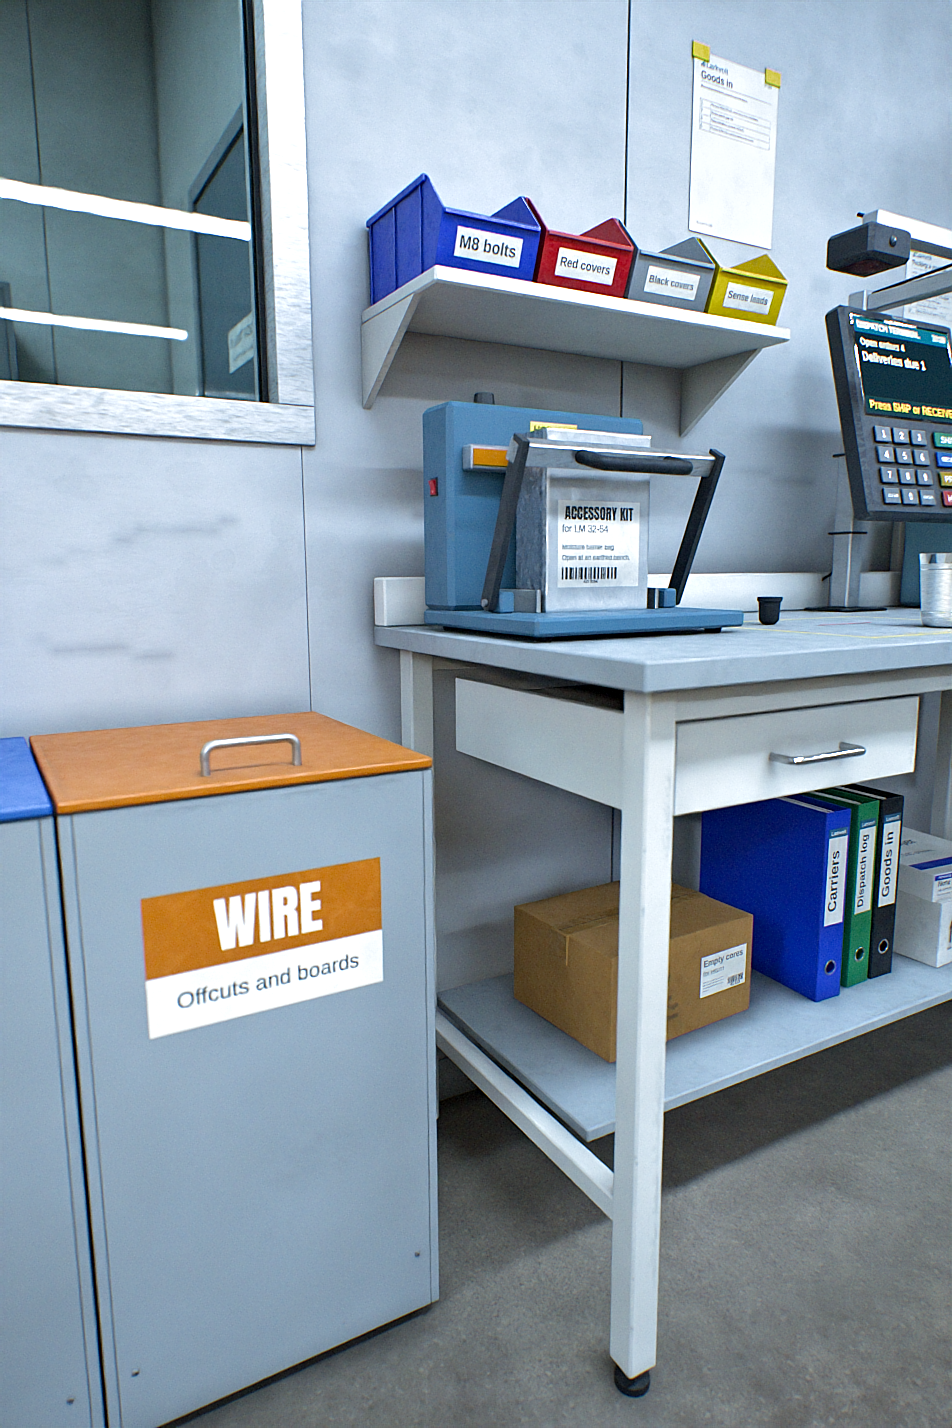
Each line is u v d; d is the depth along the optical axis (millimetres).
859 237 1251
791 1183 1395
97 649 1231
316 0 1254
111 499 1213
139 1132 926
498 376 1477
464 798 1558
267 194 1263
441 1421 1009
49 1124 880
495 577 1136
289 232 1272
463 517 1224
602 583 1219
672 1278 1210
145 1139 930
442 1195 1373
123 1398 958
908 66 1843
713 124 1618
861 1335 1119
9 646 1177
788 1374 1066
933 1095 1624
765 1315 1150
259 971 966
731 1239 1280
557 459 1101
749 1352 1096
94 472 1198
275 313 1279
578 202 1505
